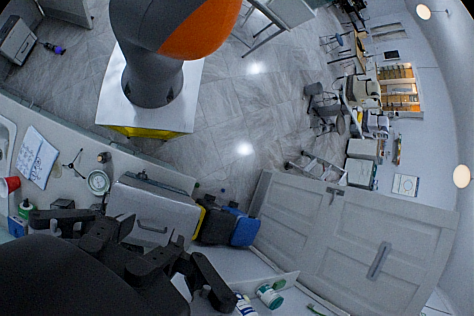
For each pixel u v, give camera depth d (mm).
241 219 1399
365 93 1428
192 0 123
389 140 2780
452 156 1230
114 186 329
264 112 1902
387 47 2850
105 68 943
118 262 59
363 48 2222
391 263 590
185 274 100
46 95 653
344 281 807
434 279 269
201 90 1461
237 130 1739
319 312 690
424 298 261
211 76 1487
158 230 368
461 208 751
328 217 1125
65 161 371
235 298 67
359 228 888
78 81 826
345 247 918
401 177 2344
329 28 2732
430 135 1797
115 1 103
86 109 930
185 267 101
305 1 697
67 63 704
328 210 1146
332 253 990
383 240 706
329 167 1943
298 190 1475
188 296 625
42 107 652
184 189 641
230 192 1801
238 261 1226
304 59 2224
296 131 2263
